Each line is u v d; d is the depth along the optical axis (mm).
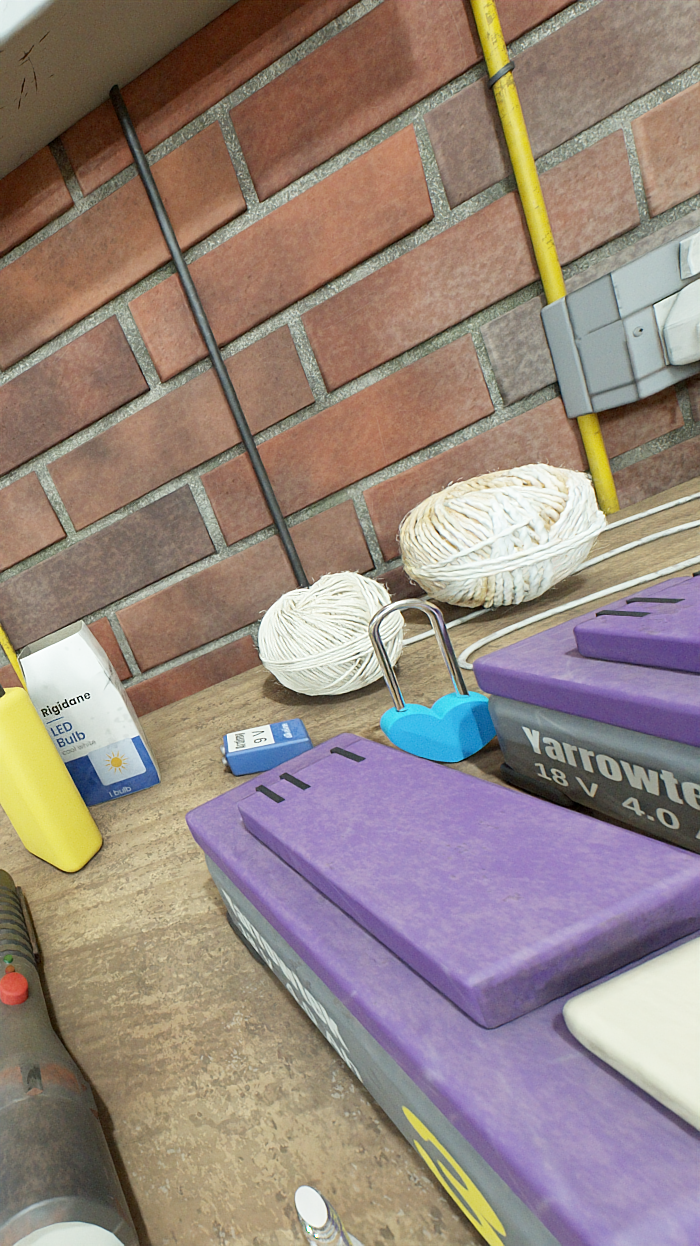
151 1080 141
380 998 87
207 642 393
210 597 382
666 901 72
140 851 240
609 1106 63
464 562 265
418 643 294
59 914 227
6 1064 130
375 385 334
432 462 342
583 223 298
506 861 87
